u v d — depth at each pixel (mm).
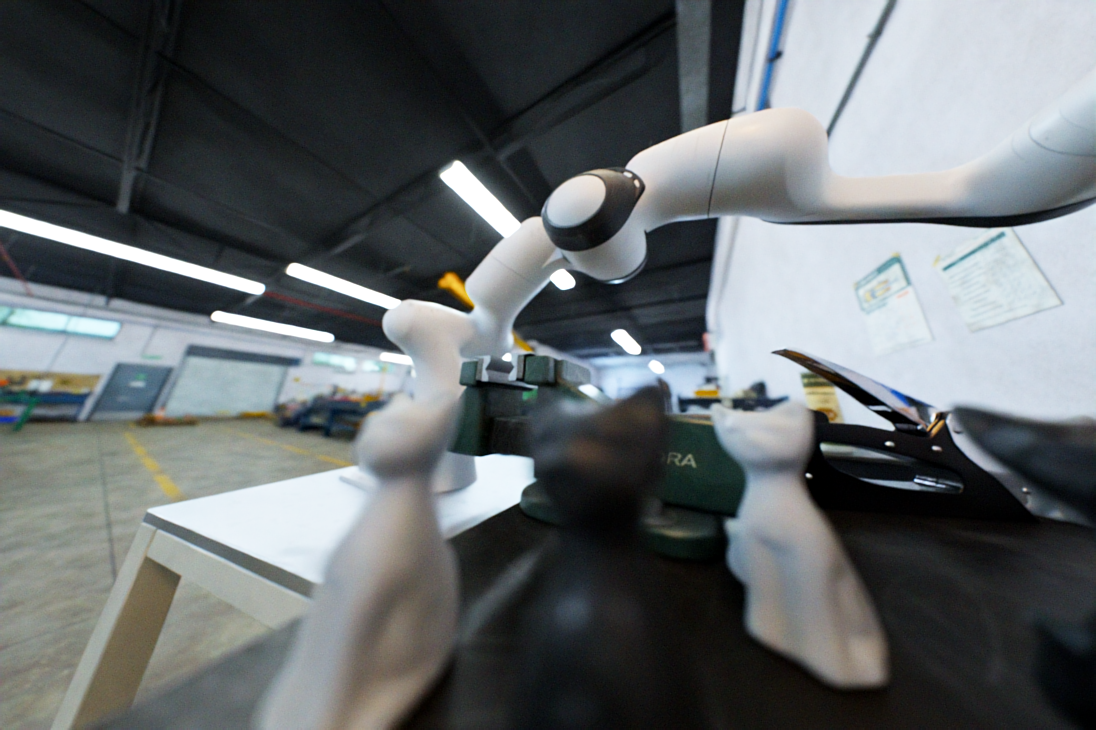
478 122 2499
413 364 440
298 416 6715
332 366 11977
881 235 952
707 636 94
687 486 177
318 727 58
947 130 689
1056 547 168
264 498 326
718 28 1834
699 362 14871
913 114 776
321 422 5545
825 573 88
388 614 71
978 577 134
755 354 2958
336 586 71
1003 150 224
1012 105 557
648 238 4094
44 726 604
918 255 817
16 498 1860
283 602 189
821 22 1132
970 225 267
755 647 91
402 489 84
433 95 2274
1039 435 68
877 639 87
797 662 86
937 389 810
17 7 1826
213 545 231
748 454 110
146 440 4293
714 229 3858
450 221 3857
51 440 4048
